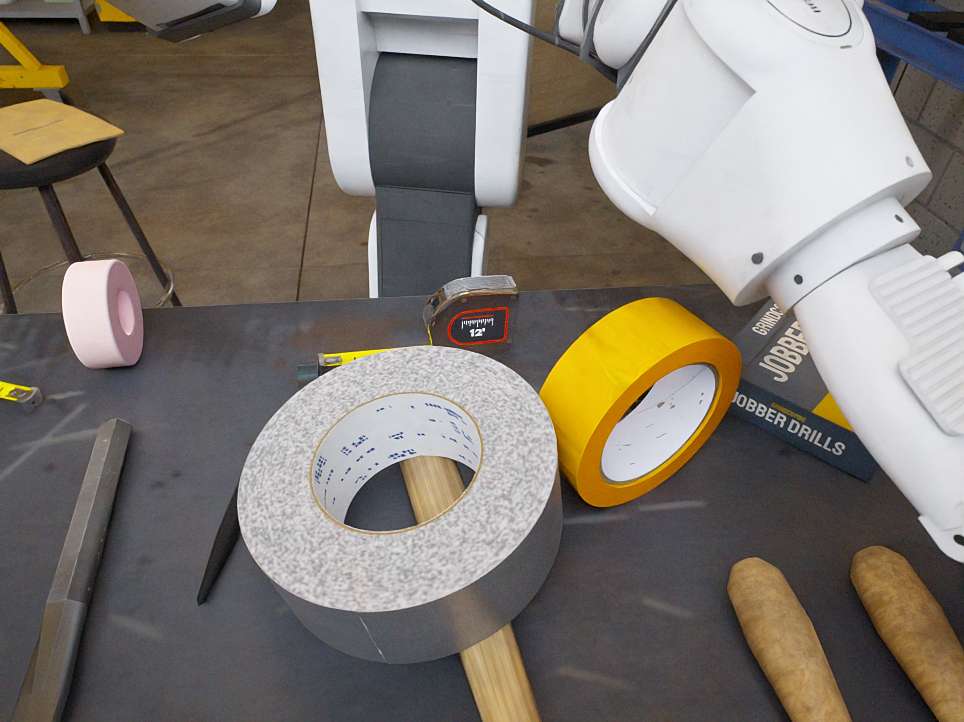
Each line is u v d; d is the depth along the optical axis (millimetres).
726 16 227
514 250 2303
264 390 439
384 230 743
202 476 384
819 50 227
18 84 2918
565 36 561
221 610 323
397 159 687
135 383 440
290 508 294
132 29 4032
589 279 2183
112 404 425
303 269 2170
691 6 236
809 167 228
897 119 232
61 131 1403
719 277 270
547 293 534
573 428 322
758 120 233
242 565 342
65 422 412
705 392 368
